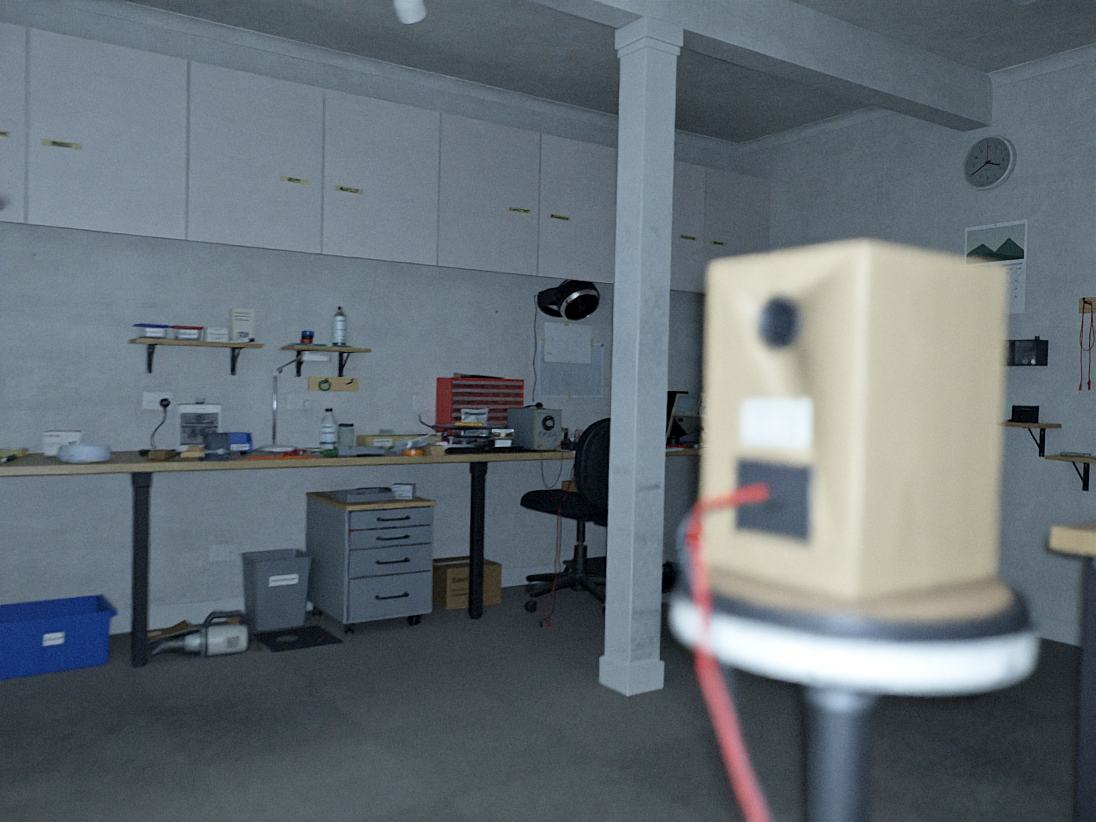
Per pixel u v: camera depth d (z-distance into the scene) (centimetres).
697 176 502.9
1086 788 143.3
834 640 70.1
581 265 461.4
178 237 354.8
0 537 349.4
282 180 376.3
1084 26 363.3
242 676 323.1
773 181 533.5
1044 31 369.3
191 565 388.7
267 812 222.7
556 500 421.0
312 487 416.8
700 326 545.6
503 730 278.9
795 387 75.6
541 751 263.7
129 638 366.0
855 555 70.7
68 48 331.6
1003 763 263.2
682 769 253.7
